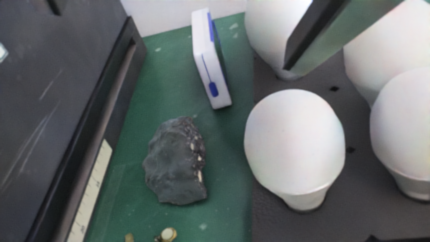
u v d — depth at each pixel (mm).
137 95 487
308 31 71
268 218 261
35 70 315
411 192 235
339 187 263
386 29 236
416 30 231
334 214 249
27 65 307
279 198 271
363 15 60
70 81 363
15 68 292
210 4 608
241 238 291
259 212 267
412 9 237
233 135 379
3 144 266
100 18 450
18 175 274
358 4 58
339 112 318
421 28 231
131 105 473
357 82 269
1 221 251
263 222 260
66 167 324
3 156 264
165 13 621
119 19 505
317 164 204
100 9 455
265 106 217
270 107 213
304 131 200
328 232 241
